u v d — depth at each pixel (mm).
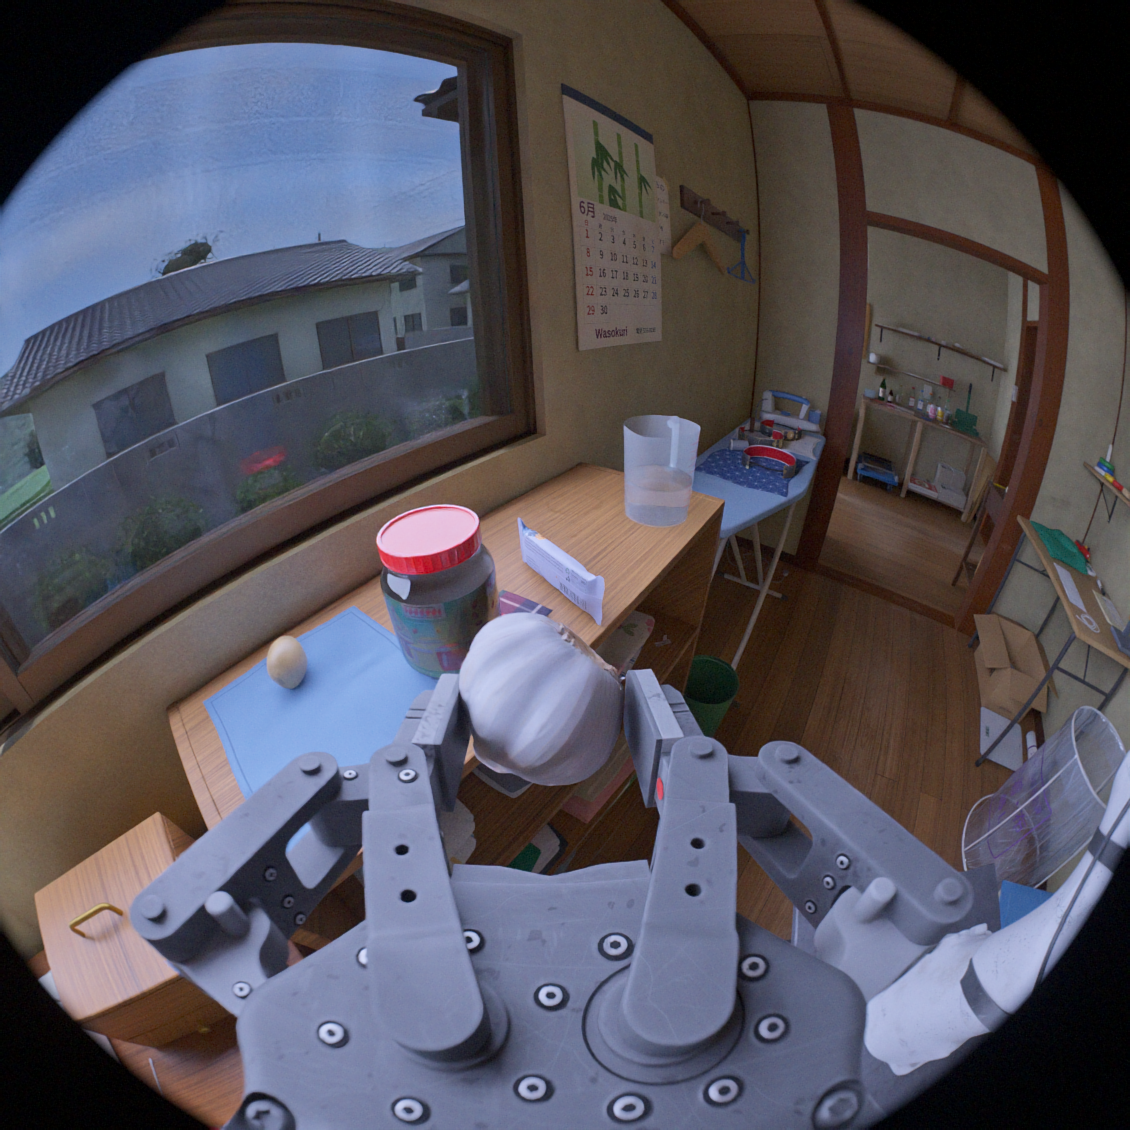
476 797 555
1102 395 482
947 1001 88
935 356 2260
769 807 73
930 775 954
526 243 560
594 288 682
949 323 2013
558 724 96
